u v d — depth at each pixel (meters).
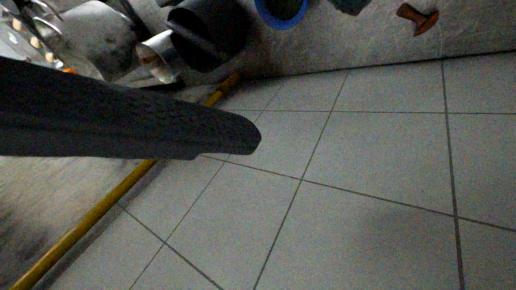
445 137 0.217
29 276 0.262
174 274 0.217
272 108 0.399
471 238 0.150
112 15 0.575
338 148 0.261
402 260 0.155
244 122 0.104
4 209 0.517
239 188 0.274
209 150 0.082
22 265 0.318
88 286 0.247
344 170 0.233
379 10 0.307
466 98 0.244
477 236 0.149
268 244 0.203
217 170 0.320
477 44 0.283
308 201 0.221
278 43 0.431
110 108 0.059
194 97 0.611
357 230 0.182
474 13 0.262
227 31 0.391
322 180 0.234
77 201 0.405
